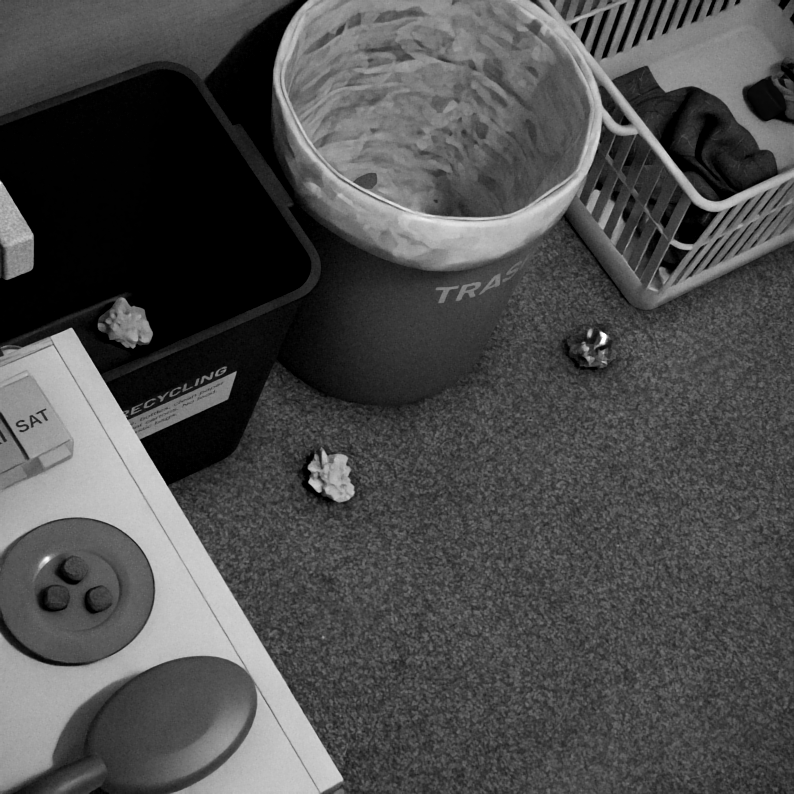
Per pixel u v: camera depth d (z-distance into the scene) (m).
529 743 1.900
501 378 2.116
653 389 2.148
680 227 2.265
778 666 2.000
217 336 1.657
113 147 1.831
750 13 2.440
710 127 2.281
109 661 1.006
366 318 1.888
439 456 2.049
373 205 1.702
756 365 2.193
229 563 1.936
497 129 2.008
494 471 2.053
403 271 1.793
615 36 2.279
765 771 1.935
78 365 1.093
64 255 1.939
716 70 2.412
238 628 1.030
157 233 1.981
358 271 1.816
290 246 1.719
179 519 1.056
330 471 1.976
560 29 1.855
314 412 2.046
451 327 1.916
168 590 1.033
